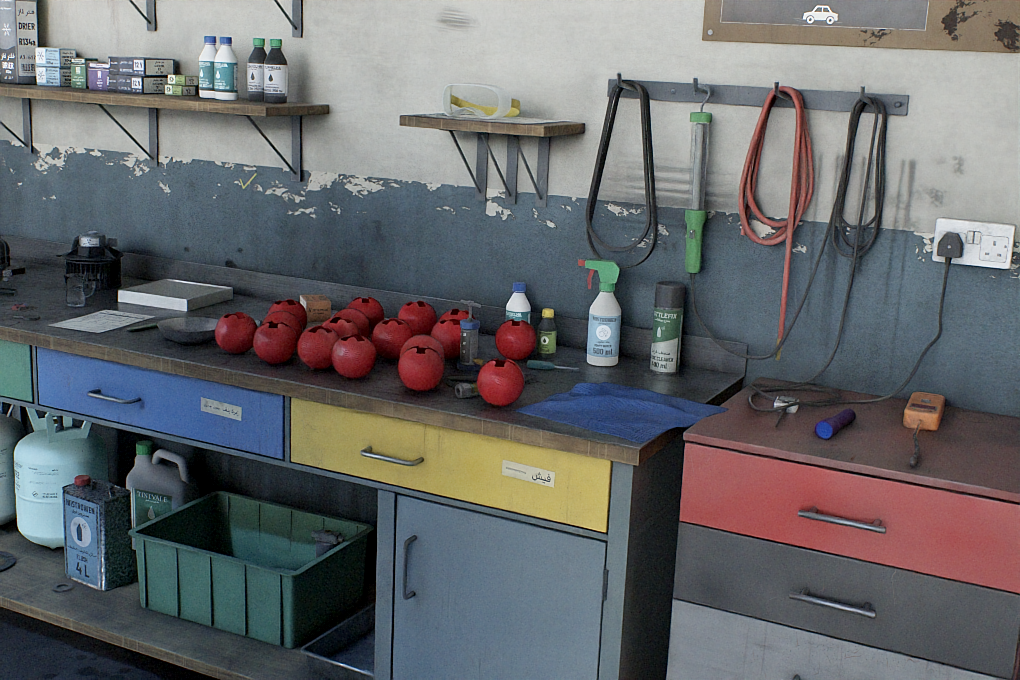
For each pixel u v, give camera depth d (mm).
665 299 2678
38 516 3326
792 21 2562
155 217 3455
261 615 2915
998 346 2500
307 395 2521
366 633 2995
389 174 3082
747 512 2271
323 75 3118
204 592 2976
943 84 2458
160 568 3021
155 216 3455
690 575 2346
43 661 3182
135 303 3181
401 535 2501
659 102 2731
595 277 2878
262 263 3313
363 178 3119
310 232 3223
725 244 2721
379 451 2486
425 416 2398
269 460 2626
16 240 3699
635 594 2360
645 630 2446
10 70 3447
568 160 2855
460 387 2446
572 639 2362
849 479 2173
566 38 2803
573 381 2621
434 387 2526
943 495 2103
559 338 2931
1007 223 2450
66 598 3114
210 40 3152
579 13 2778
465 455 2394
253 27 3189
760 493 2253
